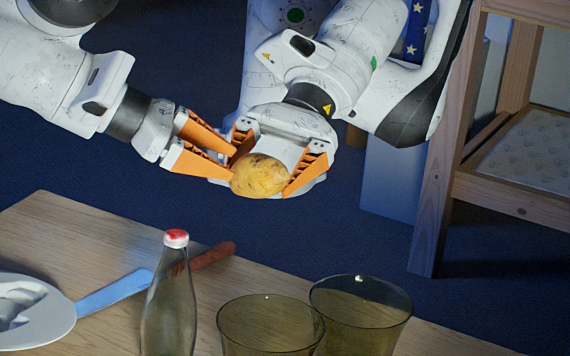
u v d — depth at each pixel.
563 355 3.235
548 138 3.593
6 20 1.508
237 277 1.973
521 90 3.726
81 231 2.047
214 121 4.197
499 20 3.789
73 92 1.507
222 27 4.900
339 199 3.824
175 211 3.674
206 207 3.710
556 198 3.290
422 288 3.444
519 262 3.607
